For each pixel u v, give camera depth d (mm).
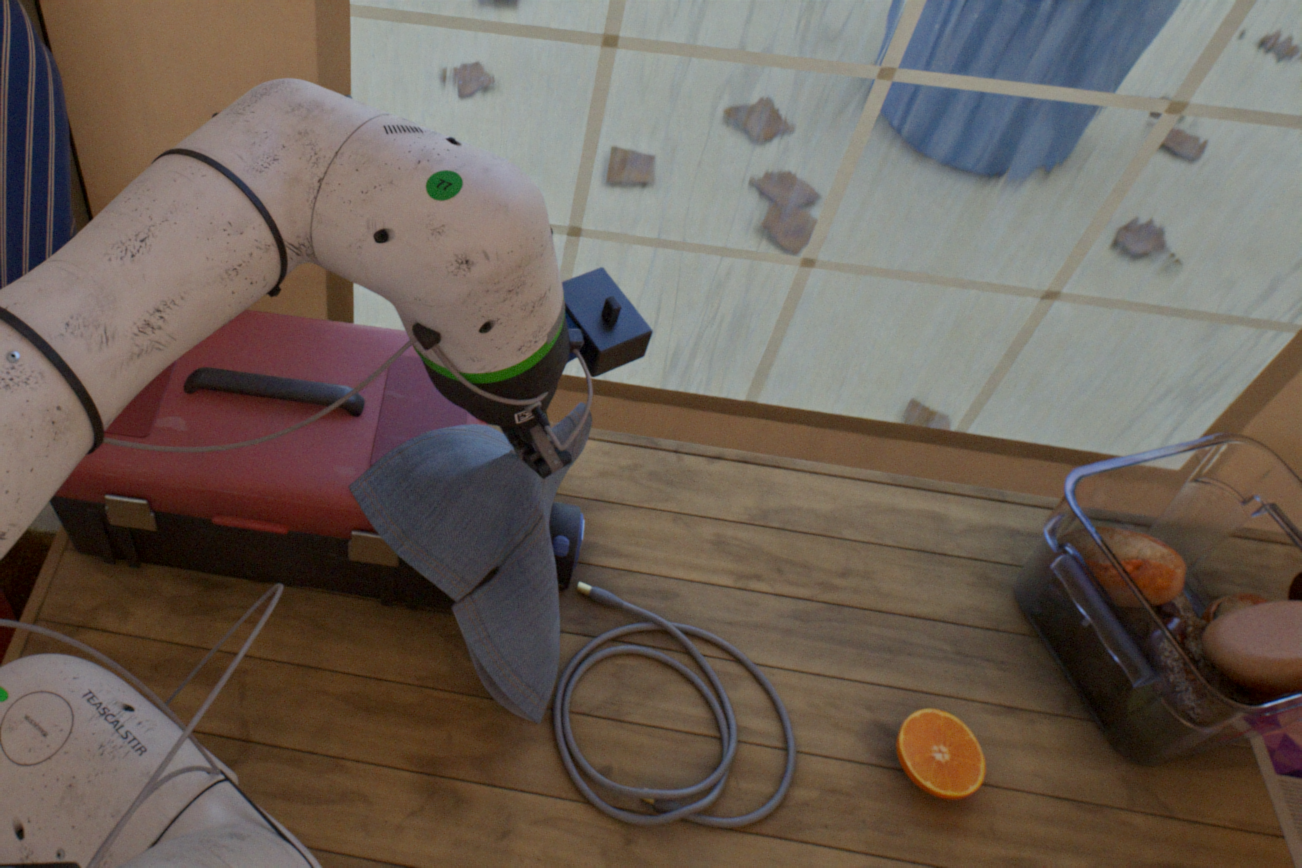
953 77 1016
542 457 809
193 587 1100
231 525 1008
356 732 1007
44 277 586
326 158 649
